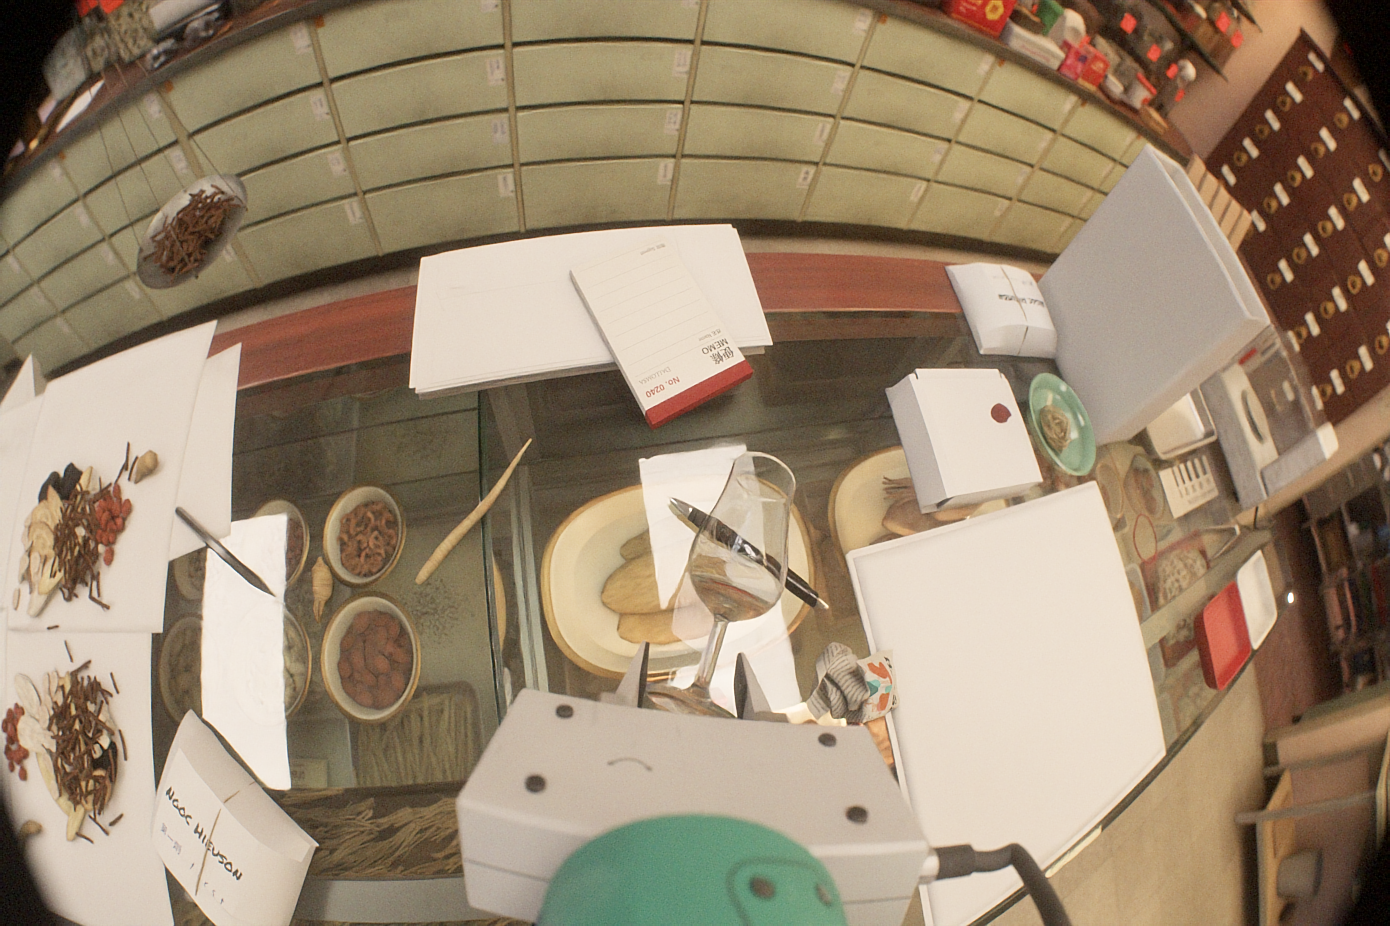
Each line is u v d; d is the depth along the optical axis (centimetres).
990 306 51.3
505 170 131.3
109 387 31.5
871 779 14.4
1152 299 39.4
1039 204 180.9
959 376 45.7
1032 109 138.1
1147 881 121.0
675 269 44.2
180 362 34.6
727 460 85.5
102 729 21.9
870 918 11.8
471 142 119.8
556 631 51.1
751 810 12.8
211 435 33.3
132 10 48.6
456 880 28.2
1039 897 9.9
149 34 57.5
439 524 74.4
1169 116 175.6
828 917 8.2
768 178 156.3
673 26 106.9
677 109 128.5
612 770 13.7
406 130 109.6
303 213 115.6
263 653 43.5
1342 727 102.2
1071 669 39.9
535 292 41.8
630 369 39.7
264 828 22.9
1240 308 29.3
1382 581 211.0
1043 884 10.3
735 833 9.3
